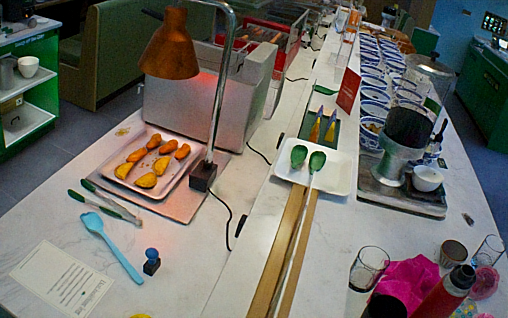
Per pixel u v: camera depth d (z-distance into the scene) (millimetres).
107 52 2789
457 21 6261
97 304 612
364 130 1438
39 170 2017
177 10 908
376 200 1141
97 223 819
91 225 810
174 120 1275
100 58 2715
